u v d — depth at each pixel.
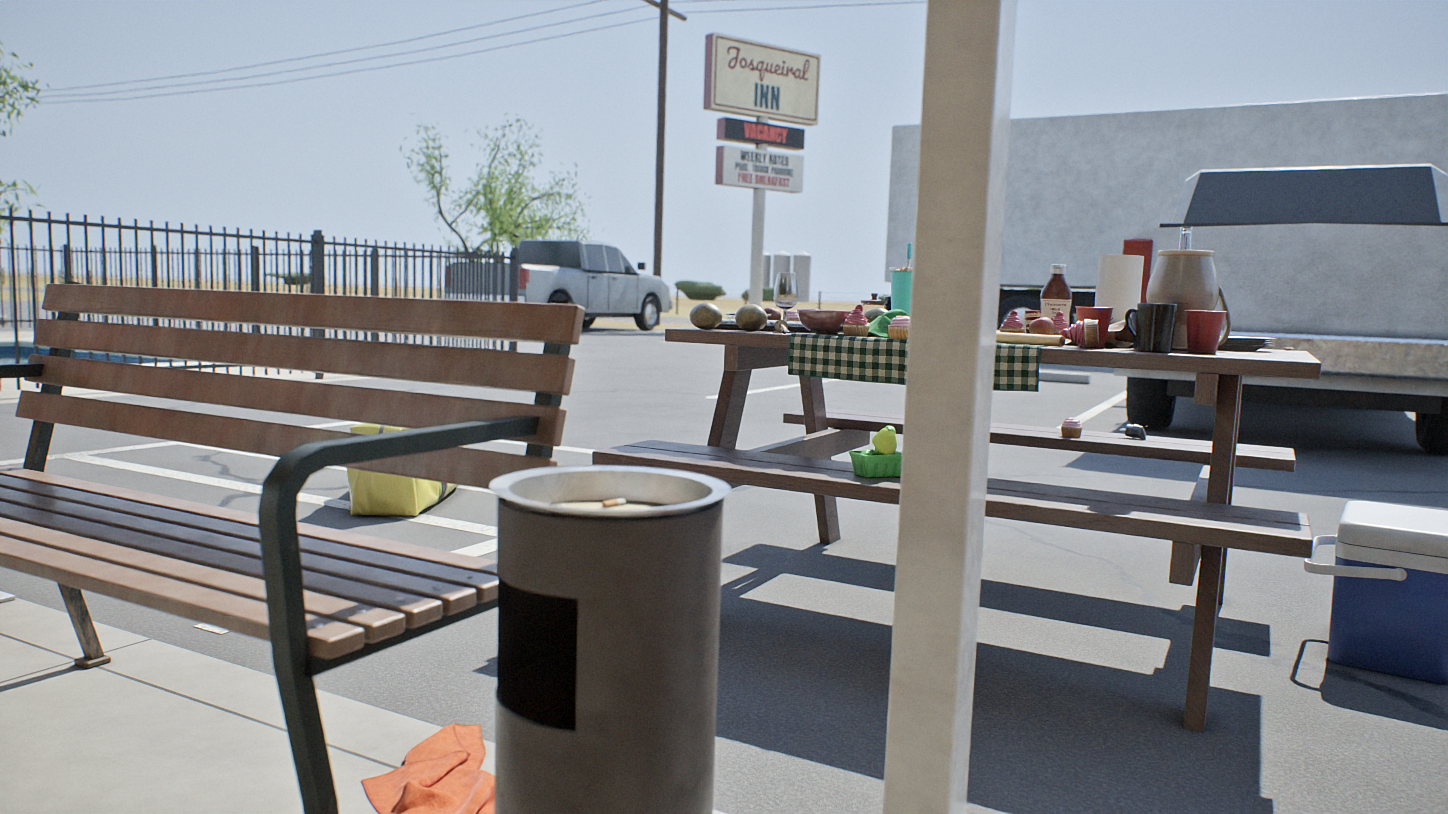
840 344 2.418
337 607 1.173
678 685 1.049
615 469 1.235
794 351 2.476
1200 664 1.986
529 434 1.378
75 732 1.784
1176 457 2.807
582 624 1.009
